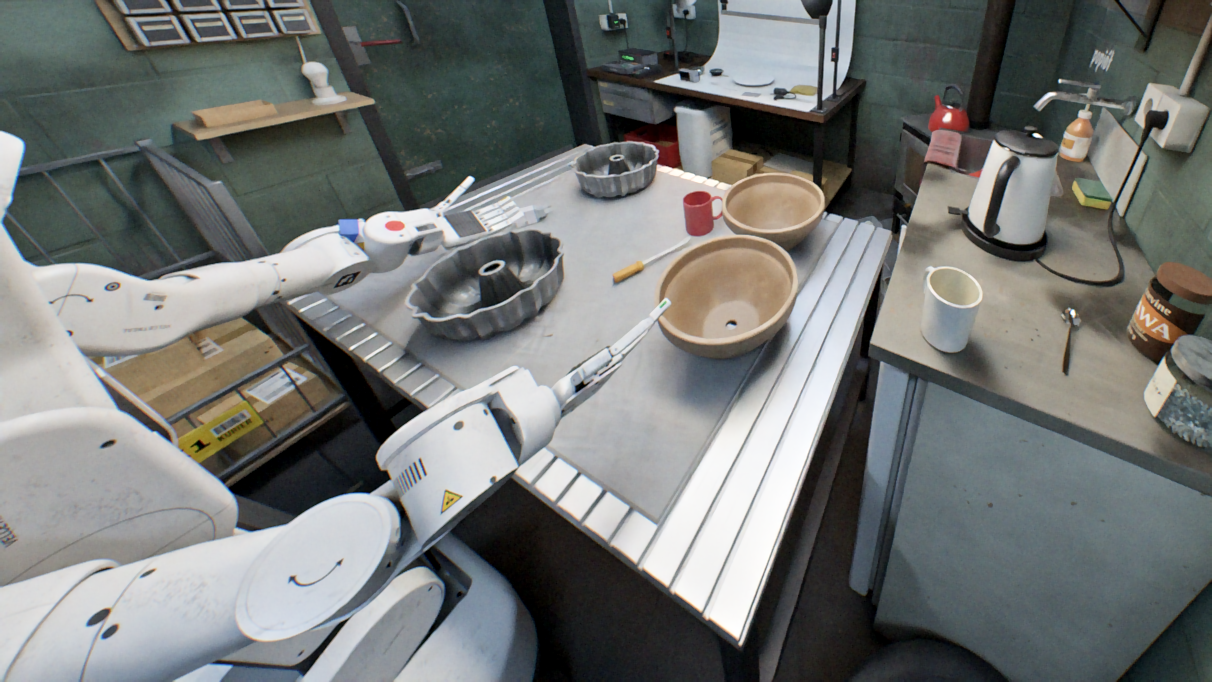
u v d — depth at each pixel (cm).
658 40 290.5
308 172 143.8
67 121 103.3
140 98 111.9
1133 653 60.8
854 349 160.0
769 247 87.6
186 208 118.9
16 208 99.5
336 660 54.4
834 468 102.5
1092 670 66.2
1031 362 57.9
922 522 70.3
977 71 187.3
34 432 31.5
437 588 64.5
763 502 56.0
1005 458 57.1
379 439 110.0
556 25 230.7
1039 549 60.9
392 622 59.1
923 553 73.6
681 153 243.9
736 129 305.2
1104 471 51.1
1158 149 85.5
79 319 45.3
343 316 80.5
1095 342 61.6
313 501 108.7
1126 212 94.6
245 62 127.0
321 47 141.3
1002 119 224.7
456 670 61.4
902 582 80.1
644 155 139.0
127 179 112.3
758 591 48.9
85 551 34.4
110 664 24.8
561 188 127.9
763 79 227.4
